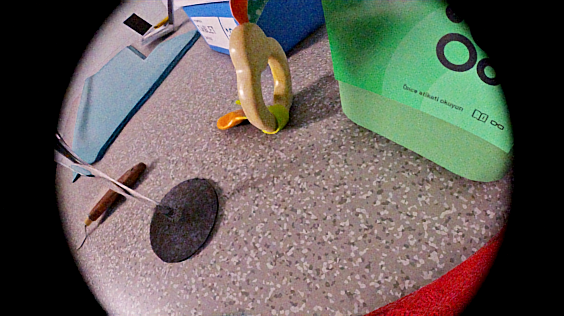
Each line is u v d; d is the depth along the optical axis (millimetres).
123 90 382
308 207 136
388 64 90
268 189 154
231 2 109
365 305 98
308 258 120
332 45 107
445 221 105
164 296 134
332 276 110
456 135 89
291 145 169
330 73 202
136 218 185
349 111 144
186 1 238
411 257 102
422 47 72
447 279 82
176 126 245
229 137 200
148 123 278
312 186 143
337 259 114
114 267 163
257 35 125
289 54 247
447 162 106
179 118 253
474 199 104
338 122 166
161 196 189
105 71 601
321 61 218
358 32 89
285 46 237
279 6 202
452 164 104
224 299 122
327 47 229
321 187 141
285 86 179
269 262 126
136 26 640
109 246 179
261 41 131
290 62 236
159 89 331
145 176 215
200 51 359
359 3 77
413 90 90
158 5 883
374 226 117
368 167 137
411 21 67
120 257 167
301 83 208
